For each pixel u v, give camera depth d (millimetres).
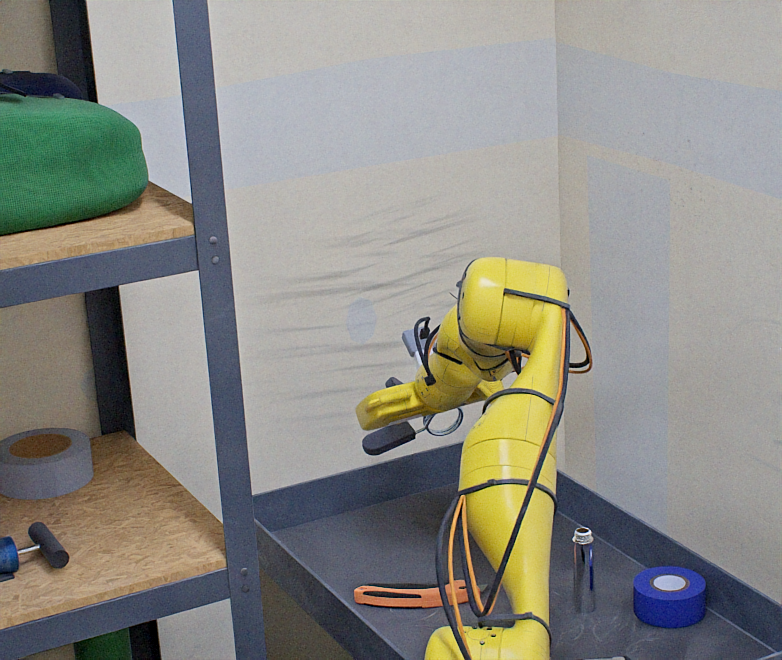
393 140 2391
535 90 2482
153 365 2307
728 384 2263
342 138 2351
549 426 1498
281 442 2437
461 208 2477
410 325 2489
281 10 2257
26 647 1805
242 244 2322
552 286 1664
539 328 1654
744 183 2145
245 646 1934
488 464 1536
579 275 2548
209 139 1746
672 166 2278
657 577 2114
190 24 1702
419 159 2420
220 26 2222
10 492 2087
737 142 2141
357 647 2037
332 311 2419
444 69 2400
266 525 2393
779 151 2071
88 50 2100
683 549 2145
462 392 2093
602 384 2550
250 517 1891
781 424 2176
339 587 2222
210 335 1807
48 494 2080
